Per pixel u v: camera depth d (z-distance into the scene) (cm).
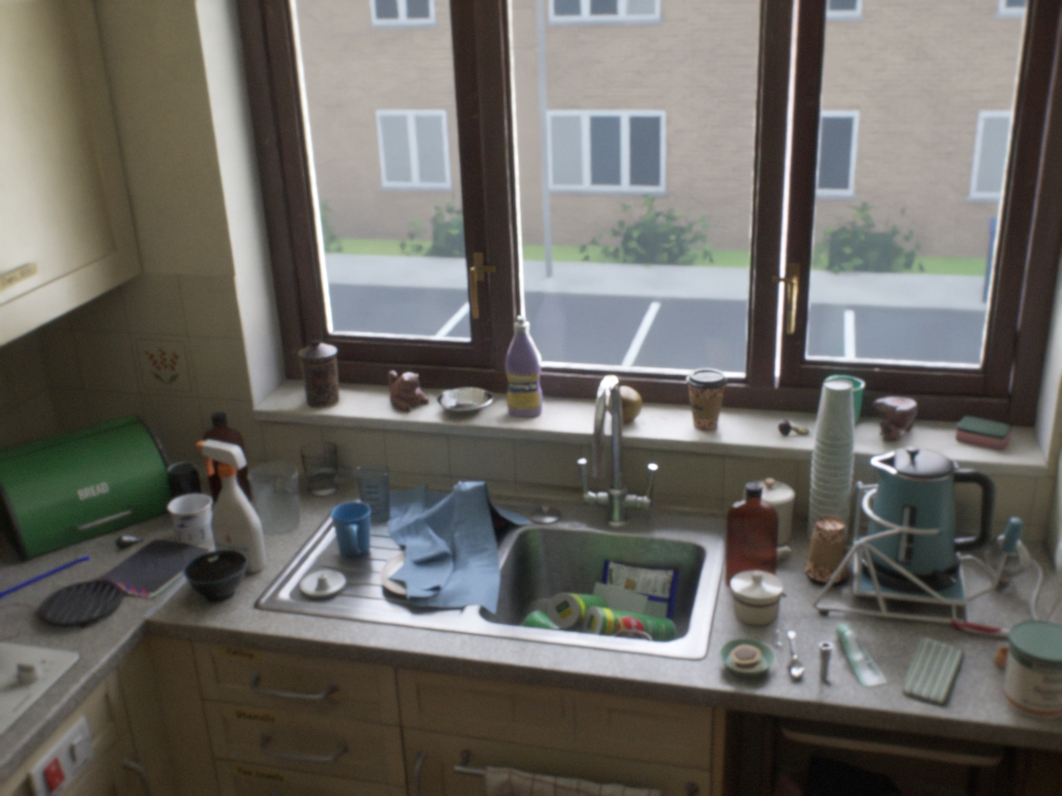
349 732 210.4
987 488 197.4
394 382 256.5
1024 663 173.3
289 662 207.2
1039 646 173.5
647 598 227.5
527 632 201.0
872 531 204.6
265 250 258.9
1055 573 212.9
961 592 199.8
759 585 200.2
